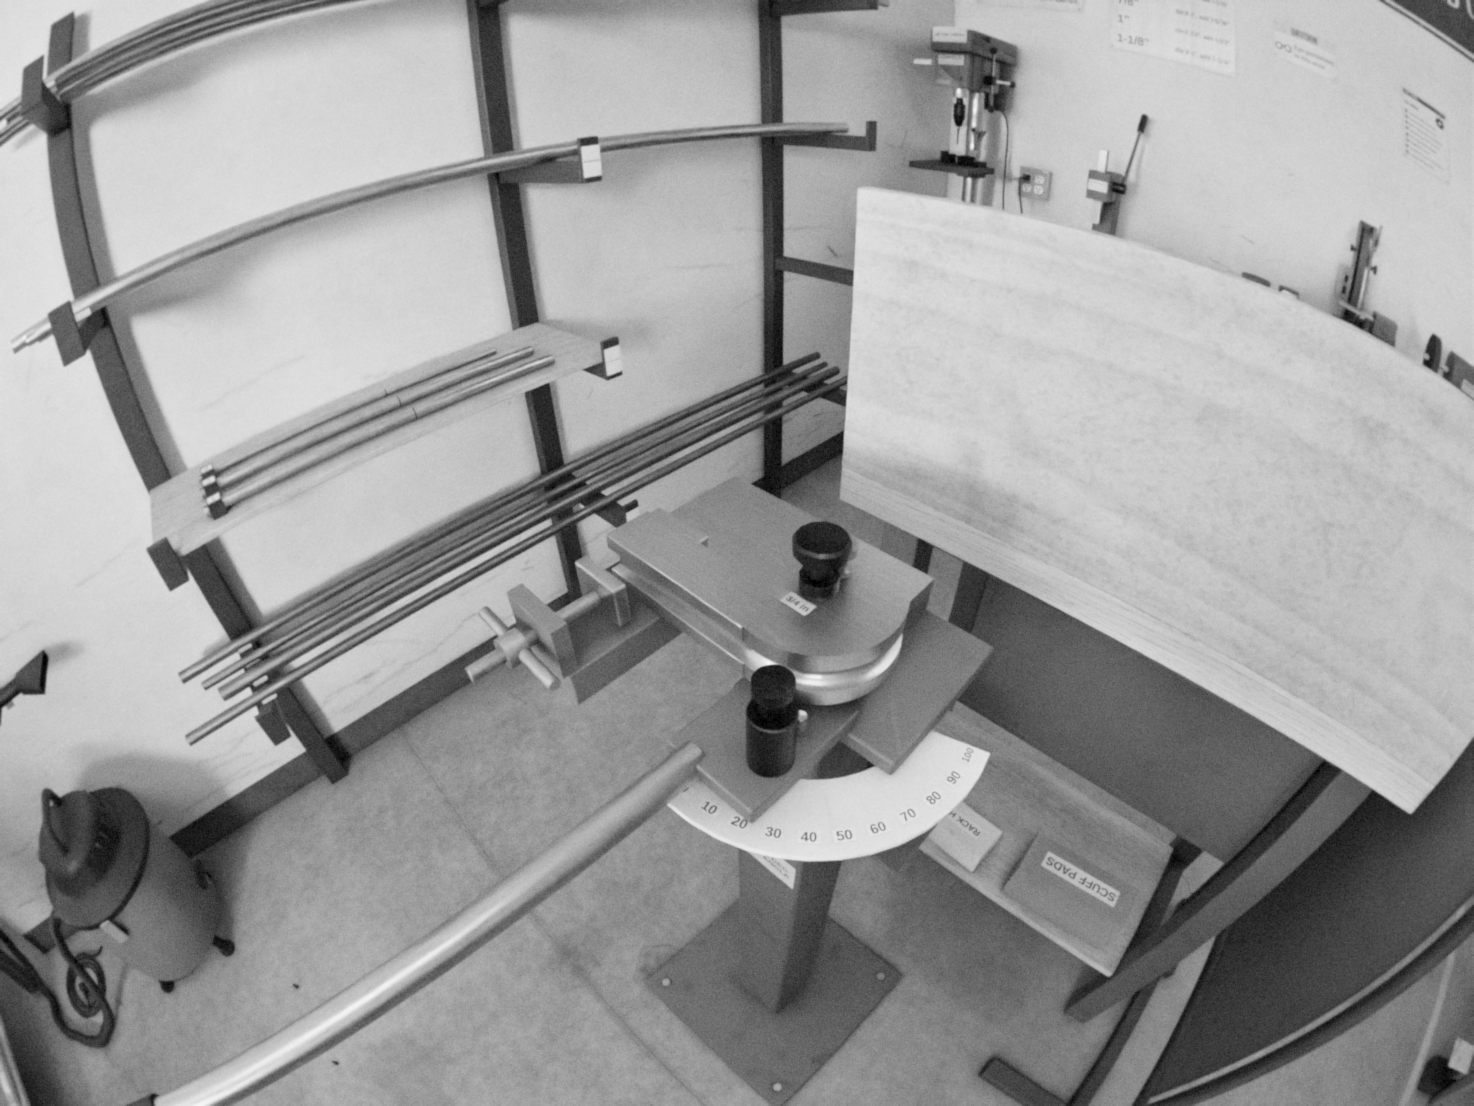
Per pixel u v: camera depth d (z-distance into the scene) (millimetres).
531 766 1455
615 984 1056
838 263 2013
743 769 408
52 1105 435
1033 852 899
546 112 1139
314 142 864
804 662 403
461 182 1096
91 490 811
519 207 1160
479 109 1026
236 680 973
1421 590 297
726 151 1500
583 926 1149
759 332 1894
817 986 1030
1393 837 386
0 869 725
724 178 1538
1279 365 342
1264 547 404
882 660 433
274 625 1103
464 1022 980
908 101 1891
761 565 468
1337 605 365
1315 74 1019
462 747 1497
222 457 931
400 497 1307
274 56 728
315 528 1188
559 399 1501
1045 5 1589
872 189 527
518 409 1432
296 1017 933
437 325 1203
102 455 809
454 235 1140
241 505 799
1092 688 698
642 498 1848
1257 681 445
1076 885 843
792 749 392
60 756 866
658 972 1065
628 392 1643
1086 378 468
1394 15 531
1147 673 631
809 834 403
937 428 602
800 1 1241
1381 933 304
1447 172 750
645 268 1504
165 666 1027
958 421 581
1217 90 1343
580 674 462
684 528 510
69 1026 694
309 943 1070
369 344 1118
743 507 611
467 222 1145
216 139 736
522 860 1263
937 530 659
